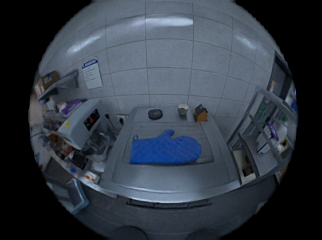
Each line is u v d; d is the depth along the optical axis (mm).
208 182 240
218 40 353
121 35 366
